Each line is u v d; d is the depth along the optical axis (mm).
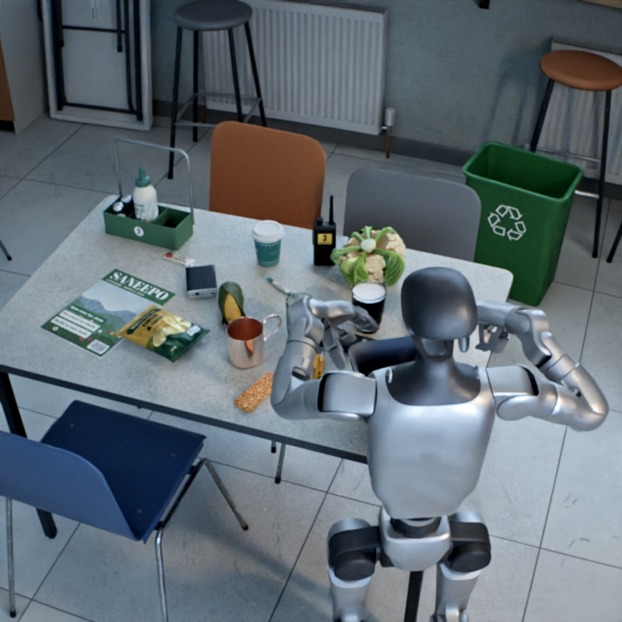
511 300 3501
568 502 2798
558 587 2573
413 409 1463
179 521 2701
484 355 2136
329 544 1823
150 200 2354
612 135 3775
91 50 4235
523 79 3833
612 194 4062
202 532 2676
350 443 1926
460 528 1801
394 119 4104
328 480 2834
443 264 2386
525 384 1517
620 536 2707
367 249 2231
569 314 3454
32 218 3838
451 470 1566
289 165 2782
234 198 2911
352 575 1810
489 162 3424
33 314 2201
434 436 1497
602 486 2847
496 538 2693
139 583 2539
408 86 4029
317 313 1746
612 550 2669
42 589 2506
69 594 2500
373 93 4005
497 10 3651
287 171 2795
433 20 3771
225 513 2729
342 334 1931
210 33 4025
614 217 3968
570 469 2895
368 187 2617
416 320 1355
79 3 4099
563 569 2618
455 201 2569
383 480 1574
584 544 2684
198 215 2523
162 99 4464
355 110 4087
